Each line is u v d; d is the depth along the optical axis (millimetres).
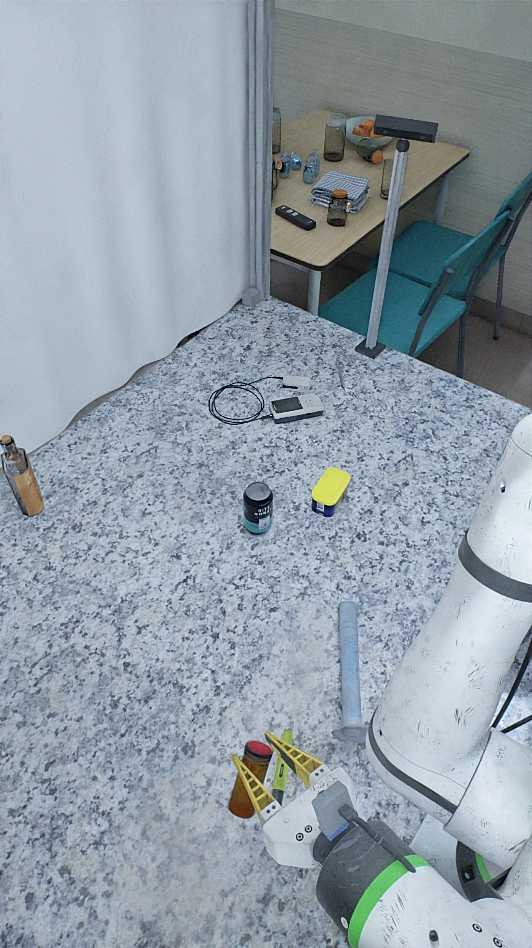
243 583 1220
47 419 1424
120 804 963
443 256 2698
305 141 2734
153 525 1307
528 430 607
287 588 1215
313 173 2436
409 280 2569
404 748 762
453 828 756
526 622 670
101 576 1225
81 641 1136
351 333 1747
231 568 1242
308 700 1073
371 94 2836
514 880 631
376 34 2674
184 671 1103
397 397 1578
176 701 1068
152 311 1552
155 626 1158
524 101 2504
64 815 952
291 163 2527
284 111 3133
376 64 2747
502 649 684
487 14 2404
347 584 1223
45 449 1442
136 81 1211
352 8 2668
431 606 1195
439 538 1298
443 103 2683
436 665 716
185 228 1523
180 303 1643
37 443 1437
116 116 1223
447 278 1954
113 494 1359
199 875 904
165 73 1272
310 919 873
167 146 1364
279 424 1508
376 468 1421
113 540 1281
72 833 936
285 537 1293
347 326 2358
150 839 933
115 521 1312
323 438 1480
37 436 1426
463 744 738
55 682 1086
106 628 1154
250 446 1459
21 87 1055
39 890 889
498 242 2239
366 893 595
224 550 1270
